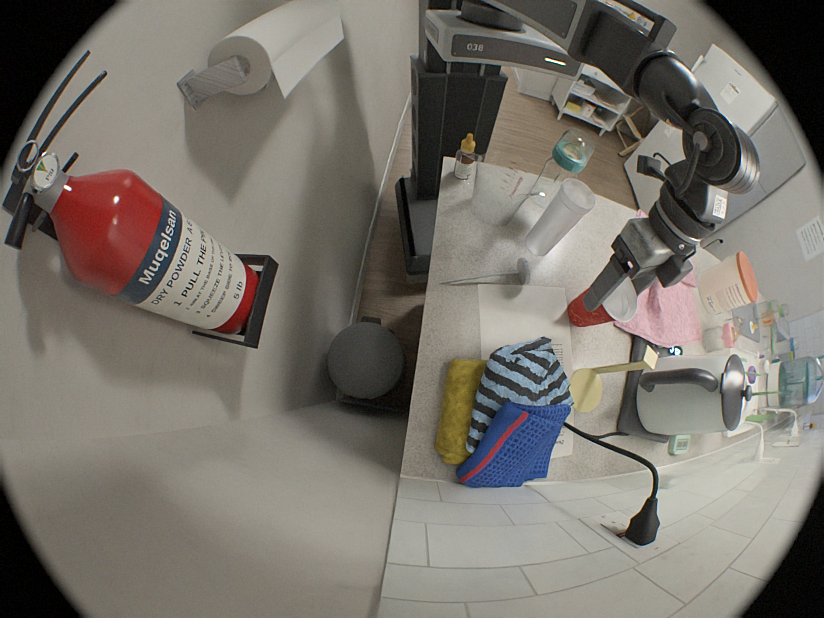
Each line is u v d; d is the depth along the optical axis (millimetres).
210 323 259
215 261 226
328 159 676
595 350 383
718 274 332
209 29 117
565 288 406
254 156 366
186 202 253
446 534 198
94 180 71
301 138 498
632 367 281
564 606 84
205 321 249
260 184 413
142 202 118
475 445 319
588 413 362
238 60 158
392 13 690
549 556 149
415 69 558
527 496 293
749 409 320
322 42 247
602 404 364
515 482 327
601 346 384
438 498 283
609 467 339
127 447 161
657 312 368
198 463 218
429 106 671
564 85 1394
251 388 499
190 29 90
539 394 330
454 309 400
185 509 130
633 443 345
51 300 78
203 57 148
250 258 323
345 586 114
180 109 171
